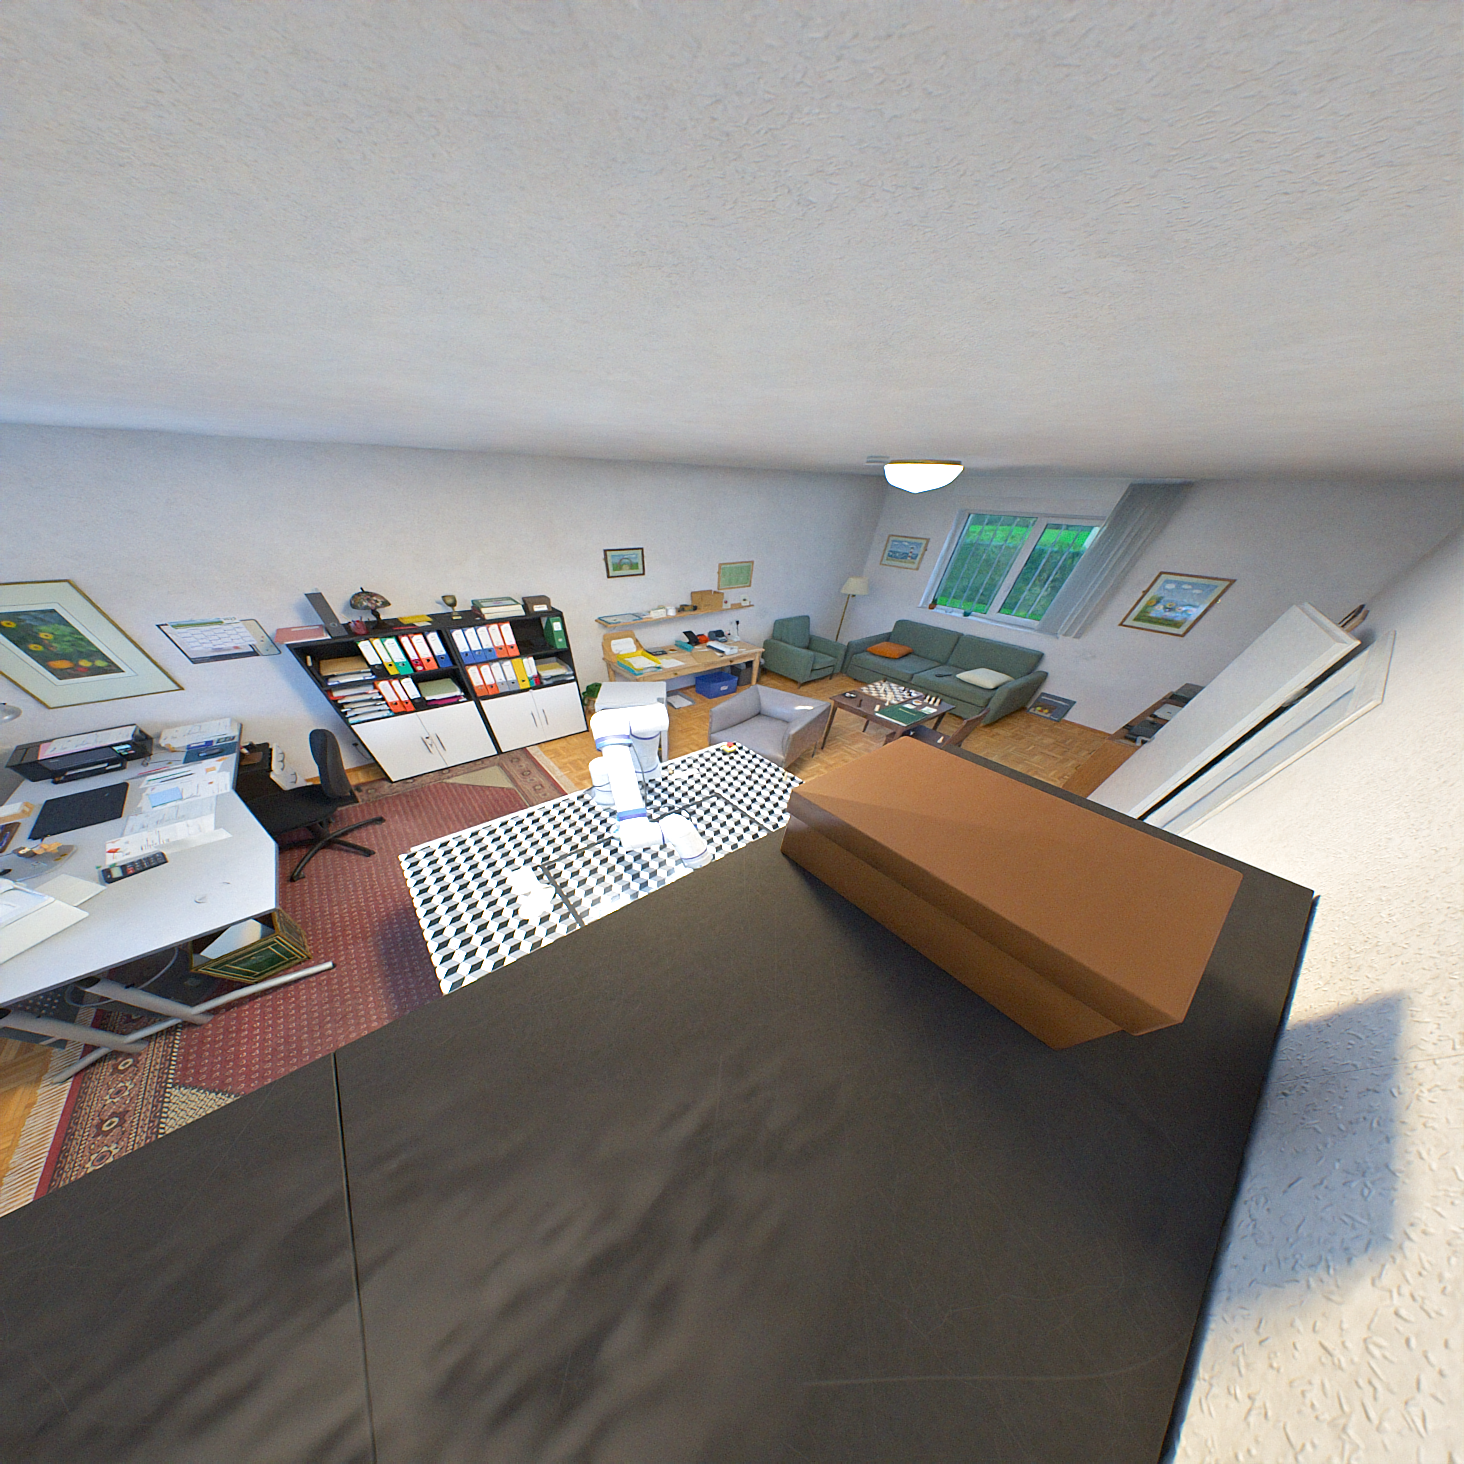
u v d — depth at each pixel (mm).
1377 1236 194
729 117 195
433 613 3114
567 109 193
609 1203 242
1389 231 260
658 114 194
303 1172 249
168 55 174
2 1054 1749
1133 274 320
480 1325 206
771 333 466
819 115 192
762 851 479
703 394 791
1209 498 3211
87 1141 1526
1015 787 417
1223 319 393
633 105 190
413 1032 314
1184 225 261
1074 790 3310
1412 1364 157
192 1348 198
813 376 639
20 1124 1566
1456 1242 174
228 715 2815
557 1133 267
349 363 650
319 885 2500
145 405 1161
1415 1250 181
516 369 654
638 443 1808
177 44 169
